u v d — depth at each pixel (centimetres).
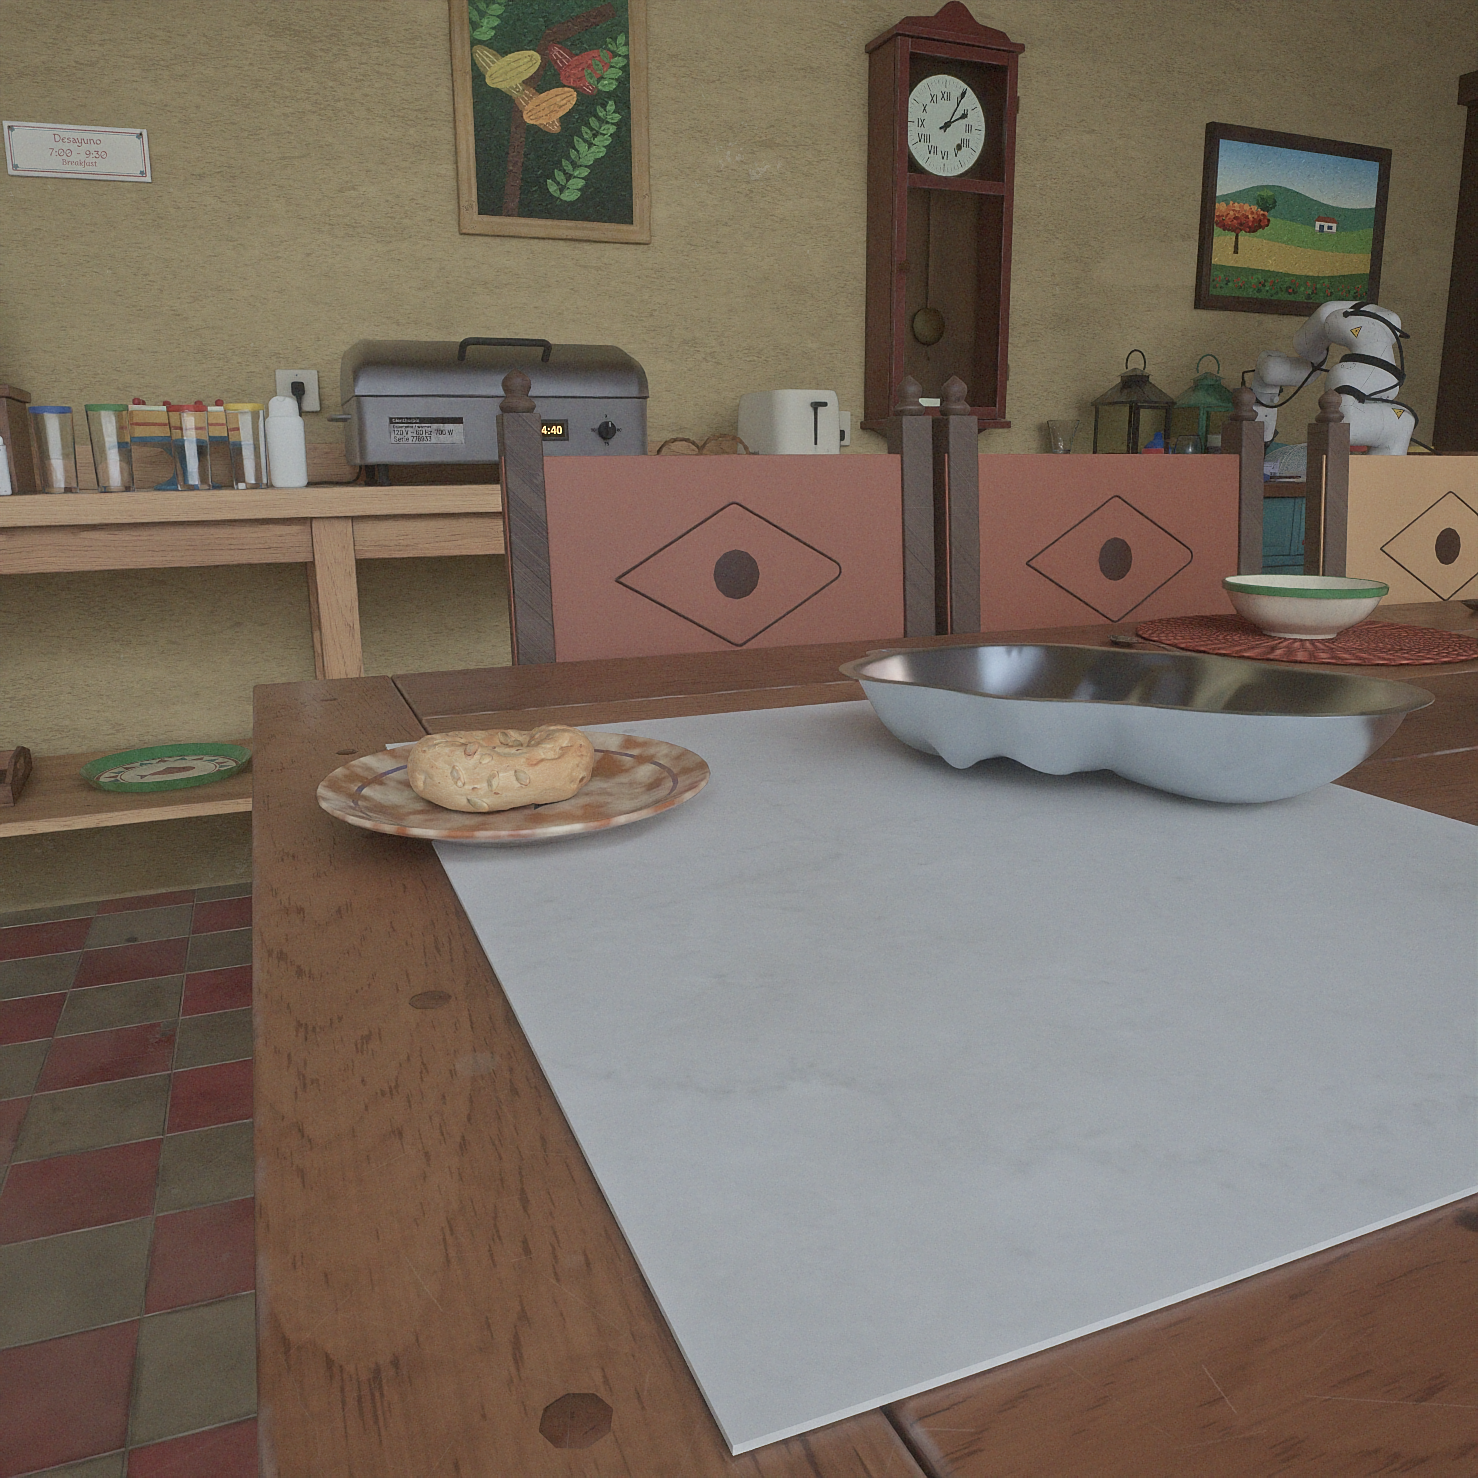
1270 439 325.4
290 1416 20.9
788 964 39.4
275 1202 27.1
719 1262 24.6
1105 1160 28.1
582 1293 24.1
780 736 72.7
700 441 284.2
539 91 253.3
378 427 210.9
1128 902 44.6
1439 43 346.2
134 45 224.9
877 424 292.6
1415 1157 27.9
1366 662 97.7
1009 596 131.1
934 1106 30.6
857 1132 29.4
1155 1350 22.3
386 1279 24.5
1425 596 156.2
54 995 210.0
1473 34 350.5
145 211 232.0
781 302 286.4
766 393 254.5
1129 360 328.3
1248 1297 23.7
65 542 192.9
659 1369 22.0
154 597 248.2
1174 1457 19.8
